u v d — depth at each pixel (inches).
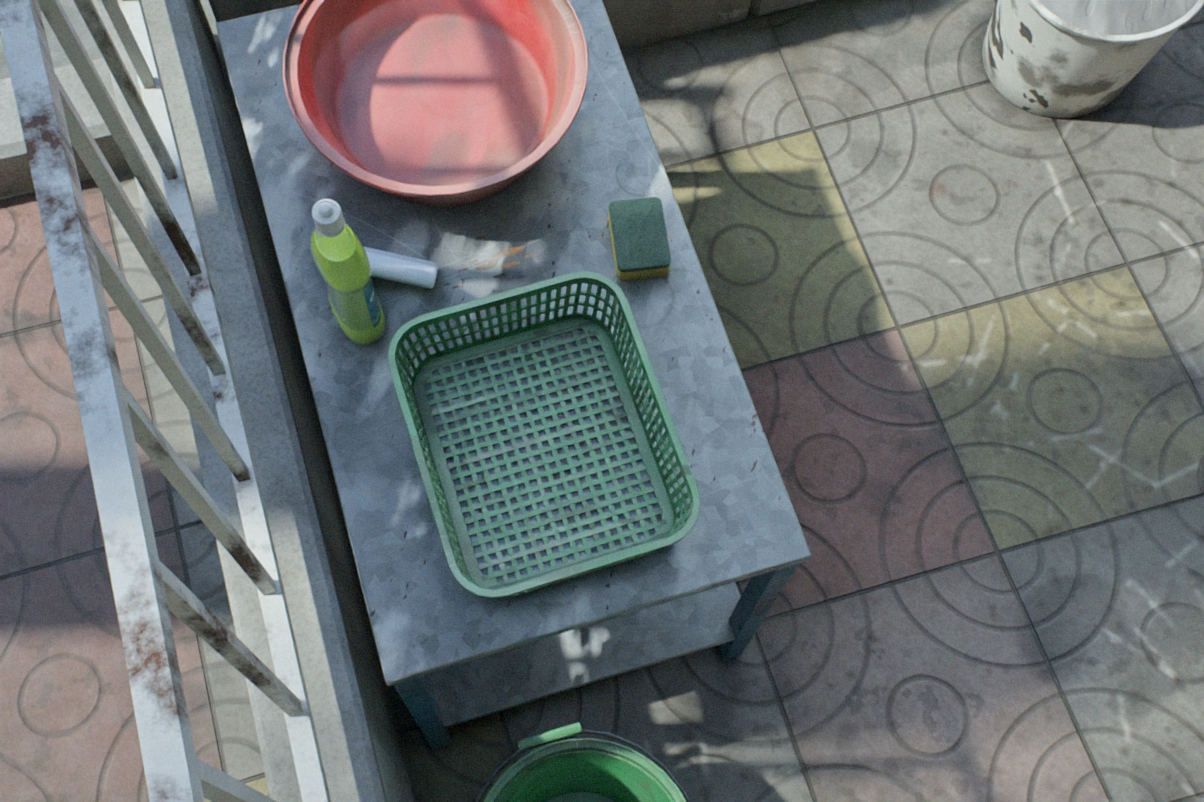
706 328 65.07
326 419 63.11
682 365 64.35
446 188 62.82
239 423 62.35
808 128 95.94
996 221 93.39
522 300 65.49
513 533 61.06
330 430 62.91
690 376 64.15
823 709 81.22
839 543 84.94
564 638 76.36
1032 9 88.34
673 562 60.83
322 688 61.74
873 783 79.75
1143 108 96.72
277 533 64.34
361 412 63.26
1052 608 83.68
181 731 33.50
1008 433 87.77
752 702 81.30
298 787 60.19
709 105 96.54
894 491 86.24
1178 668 82.51
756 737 80.57
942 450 87.29
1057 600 83.86
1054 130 96.04
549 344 64.48
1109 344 90.14
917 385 88.91
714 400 63.72
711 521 61.56
